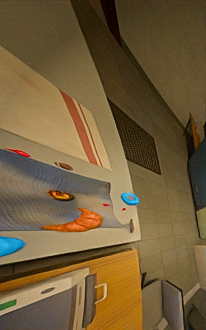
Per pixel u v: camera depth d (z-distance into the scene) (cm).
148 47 164.6
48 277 44.9
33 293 33.5
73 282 37.9
